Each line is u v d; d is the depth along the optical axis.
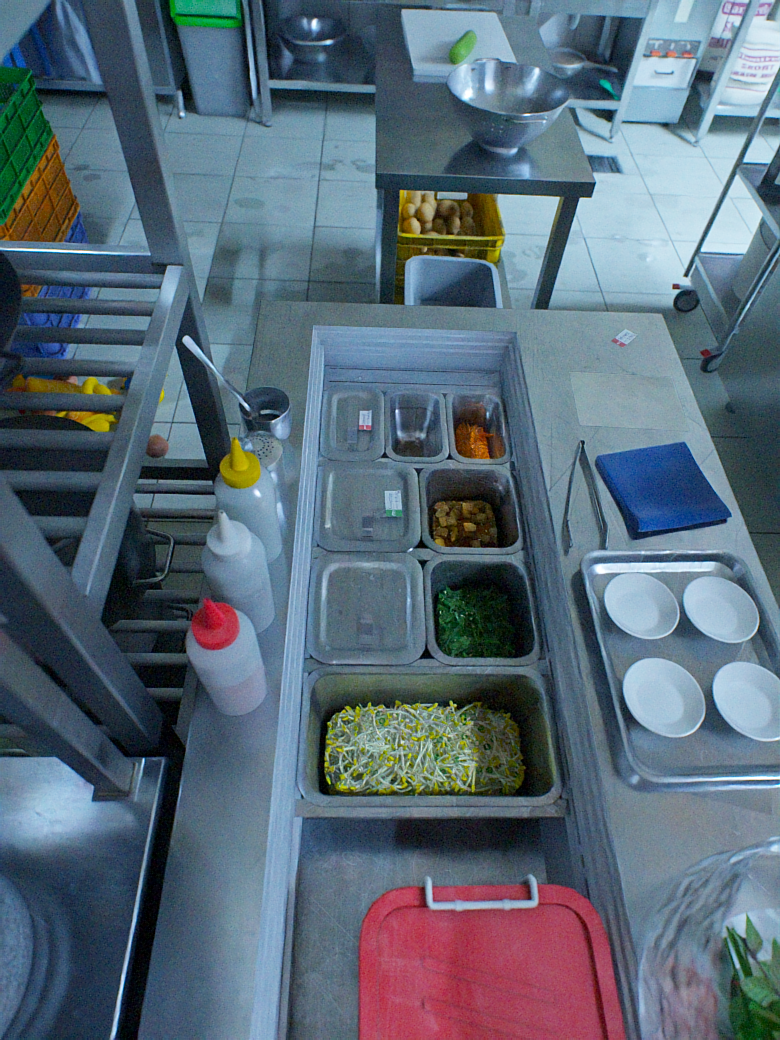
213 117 3.418
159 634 1.122
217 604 0.647
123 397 0.692
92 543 0.585
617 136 3.521
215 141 3.271
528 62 1.894
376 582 0.949
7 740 1.547
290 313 1.179
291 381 1.078
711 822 0.711
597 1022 0.601
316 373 1.124
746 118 3.732
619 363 1.144
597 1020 0.602
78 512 0.845
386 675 0.868
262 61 3.141
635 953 0.638
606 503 0.961
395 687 0.893
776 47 3.154
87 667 0.573
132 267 0.856
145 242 2.741
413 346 1.189
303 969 0.803
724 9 3.312
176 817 0.688
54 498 0.856
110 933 0.626
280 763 0.735
